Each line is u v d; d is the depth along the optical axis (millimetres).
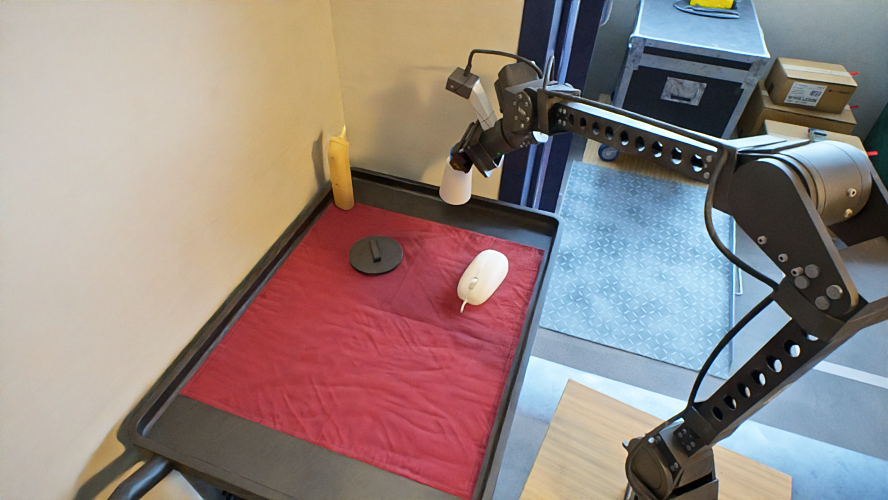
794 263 376
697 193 2284
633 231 2154
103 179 558
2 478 530
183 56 620
